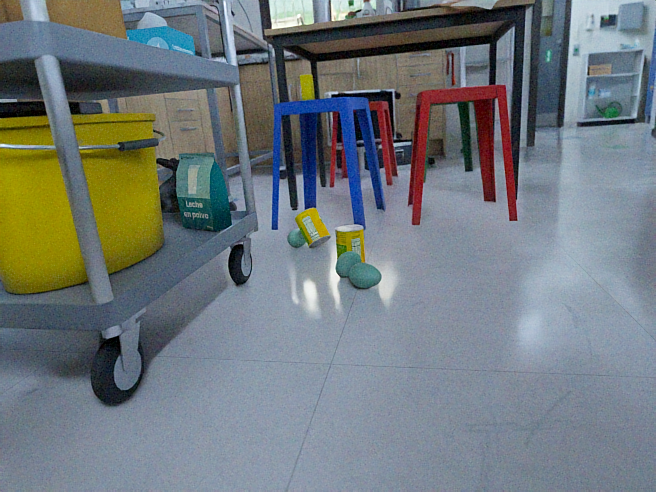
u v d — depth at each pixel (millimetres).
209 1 3981
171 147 2775
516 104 1630
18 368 769
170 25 1952
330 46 2105
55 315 591
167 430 581
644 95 5875
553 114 6243
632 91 5837
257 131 3793
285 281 1087
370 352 733
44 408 648
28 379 731
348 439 539
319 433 554
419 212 1513
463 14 1583
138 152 801
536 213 1551
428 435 535
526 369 652
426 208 1765
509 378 633
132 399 654
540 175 2332
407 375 661
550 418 547
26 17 478
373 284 979
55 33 497
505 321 800
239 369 713
